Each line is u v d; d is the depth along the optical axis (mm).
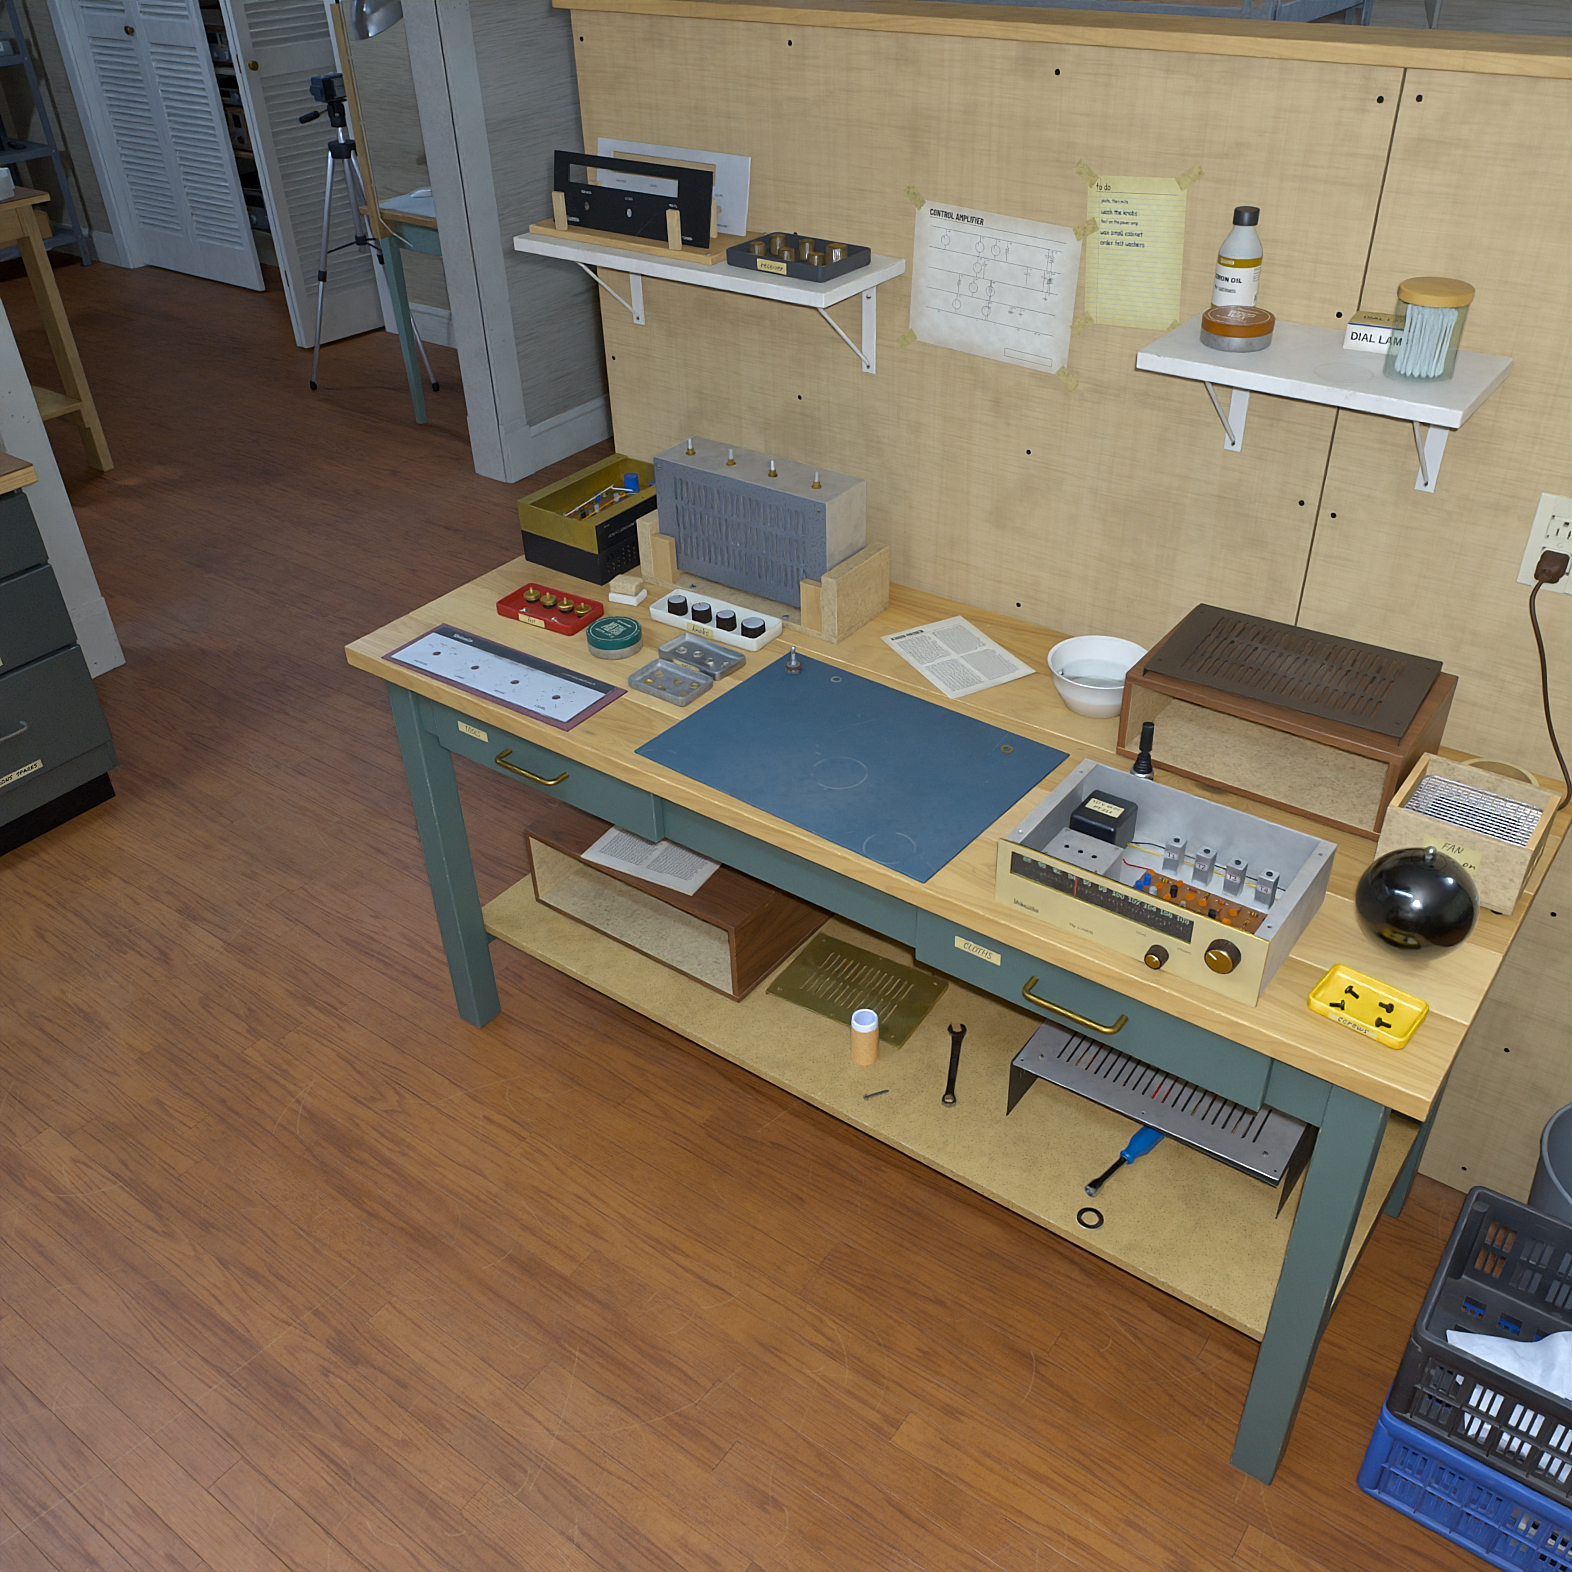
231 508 4466
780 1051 2208
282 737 3364
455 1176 2280
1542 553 1661
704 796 1796
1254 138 1647
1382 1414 1732
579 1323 2055
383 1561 1785
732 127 2059
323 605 3910
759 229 2116
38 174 6928
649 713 1961
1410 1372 1660
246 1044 2535
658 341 2340
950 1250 2140
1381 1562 1752
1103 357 1888
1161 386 1859
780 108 1998
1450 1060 1397
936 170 1902
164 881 2926
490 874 2916
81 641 3555
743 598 2205
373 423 5041
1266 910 1583
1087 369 1910
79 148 6618
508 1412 1945
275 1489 1865
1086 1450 1879
